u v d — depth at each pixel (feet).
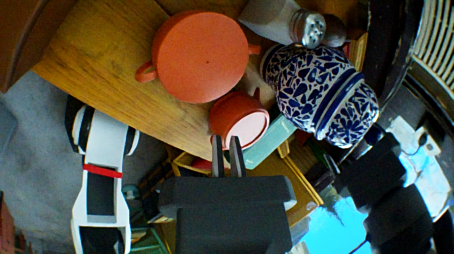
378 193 0.352
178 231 0.283
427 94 0.504
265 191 0.360
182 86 0.444
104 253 0.753
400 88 0.801
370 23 0.664
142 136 3.572
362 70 1.166
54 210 3.209
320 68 0.434
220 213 0.318
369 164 0.453
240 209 0.330
